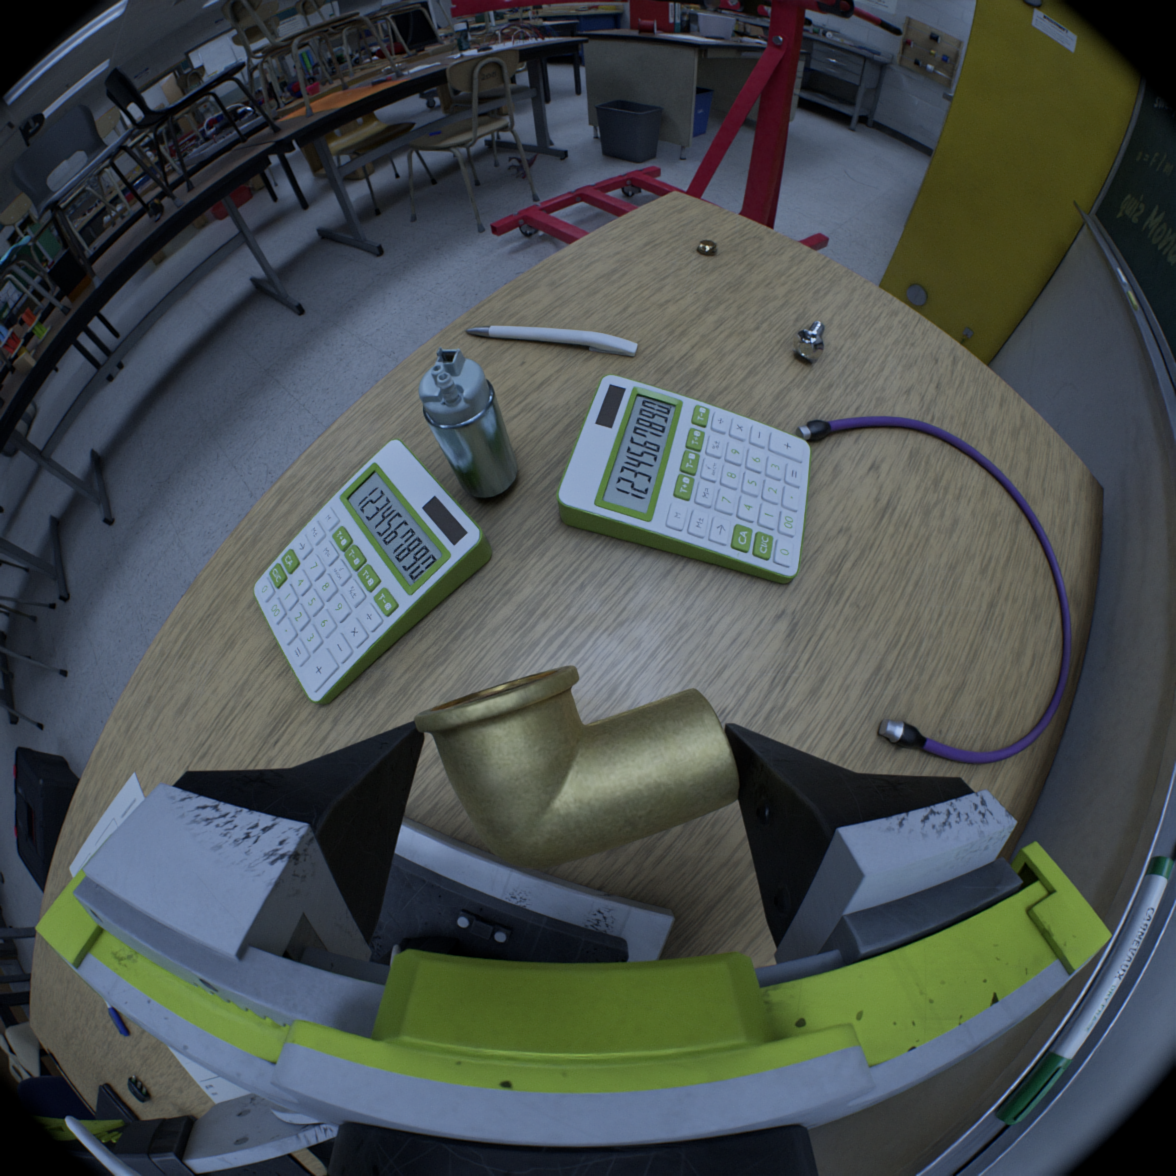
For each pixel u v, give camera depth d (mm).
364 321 1415
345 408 1278
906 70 1496
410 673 263
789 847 77
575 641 264
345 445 319
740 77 1648
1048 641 240
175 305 1756
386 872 88
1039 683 232
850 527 277
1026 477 284
